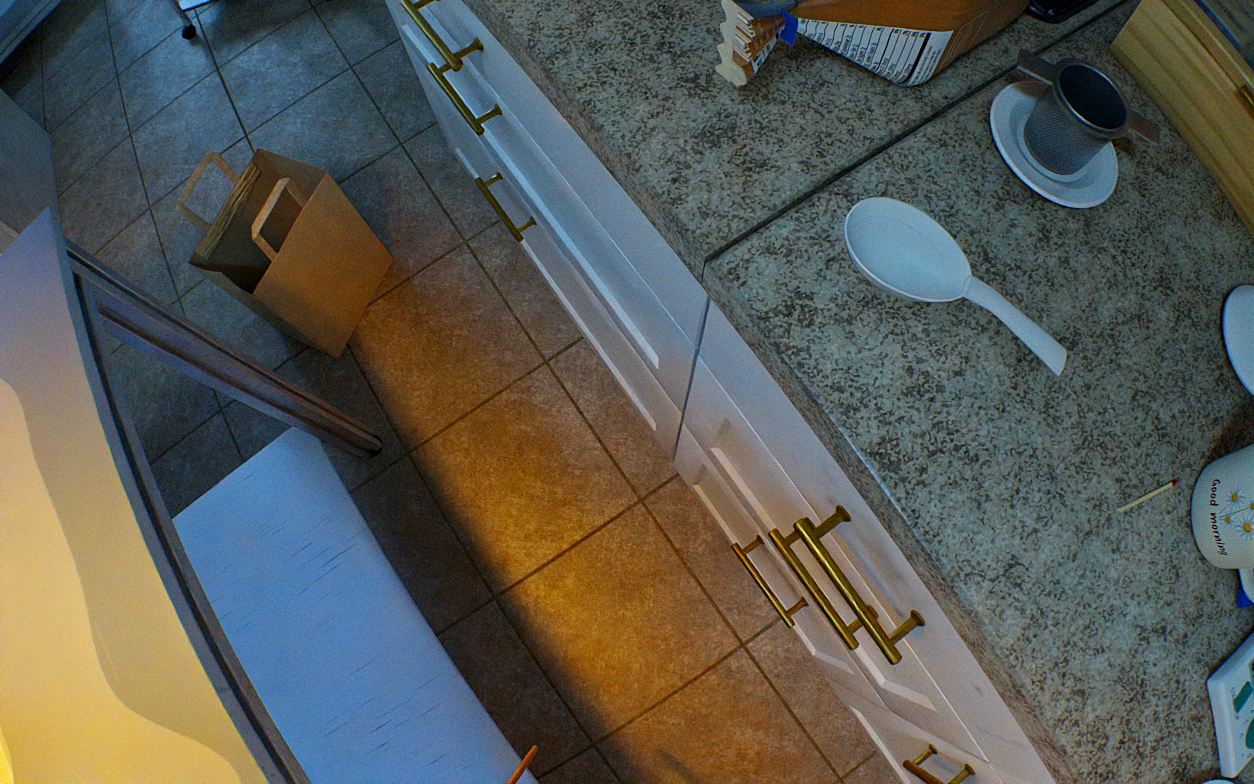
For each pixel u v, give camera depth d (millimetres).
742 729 1142
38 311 447
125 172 1580
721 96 444
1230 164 390
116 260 1496
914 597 434
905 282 397
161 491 1315
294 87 1612
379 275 1412
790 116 438
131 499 402
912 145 428
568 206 743
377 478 1306
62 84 1736
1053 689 324
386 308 1410
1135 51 426
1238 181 389
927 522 358
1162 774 297
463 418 1335
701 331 555
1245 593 305
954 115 435
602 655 1194
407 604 1009
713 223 416
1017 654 333
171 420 1362
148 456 1340
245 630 1002
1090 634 331
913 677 550
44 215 476
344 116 1569
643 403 1126
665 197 423
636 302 729
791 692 1156
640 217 506
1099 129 351
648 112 443
